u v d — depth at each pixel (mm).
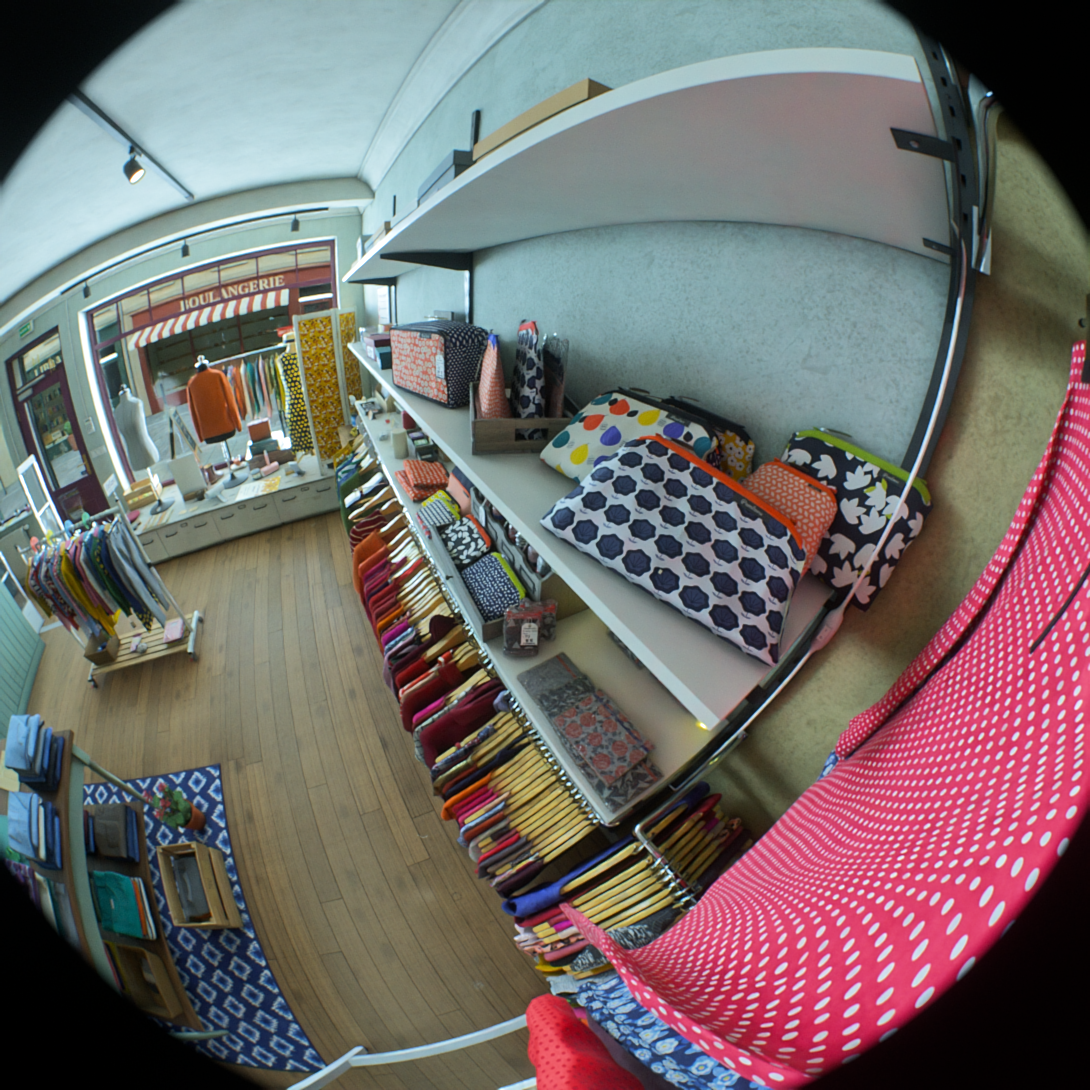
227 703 1527
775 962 60
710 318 436
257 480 2888
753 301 371
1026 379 106
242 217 1542
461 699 833
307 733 1512
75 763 451
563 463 478
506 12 329
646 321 535
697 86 90
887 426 275
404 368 824
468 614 761
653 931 302
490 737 757
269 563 2557
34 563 808
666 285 476
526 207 425
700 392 494
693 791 559
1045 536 74
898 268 196
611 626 311
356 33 348
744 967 71
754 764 531
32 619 1167
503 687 769
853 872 81
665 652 270
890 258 198
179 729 1284
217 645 1835
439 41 483
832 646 385
